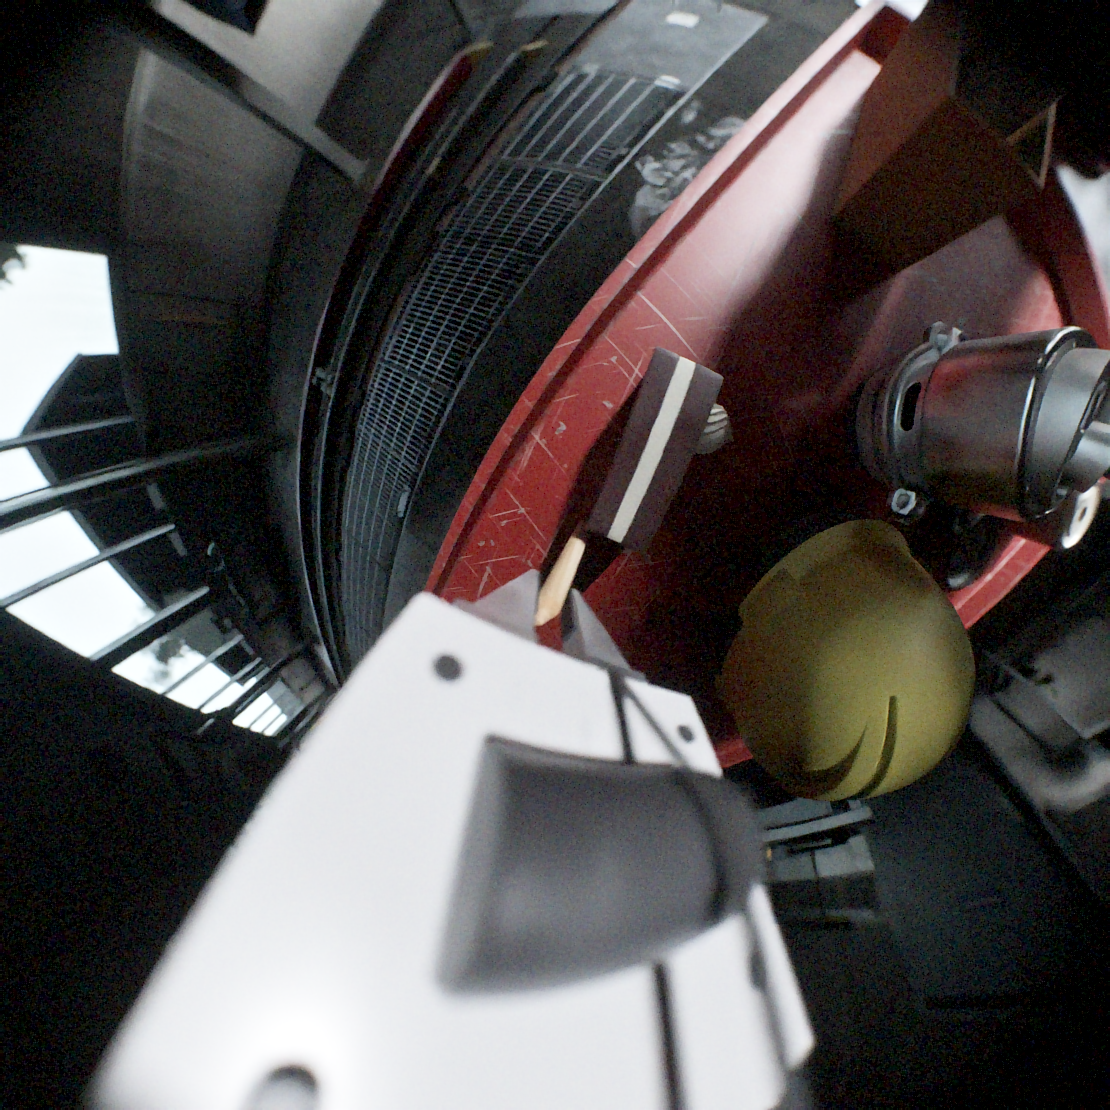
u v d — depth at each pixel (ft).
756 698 0.376
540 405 0.510
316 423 3.764
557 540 0.713
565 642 0.331
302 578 8.068
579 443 0.571
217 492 4.529
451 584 0.938
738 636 0.506
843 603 0.236
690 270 0.255
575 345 0.388
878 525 0.225
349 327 2.503
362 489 4.318
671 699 0.190
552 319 2.032
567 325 2.031
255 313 2.261
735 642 0.518
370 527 4.628
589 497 0.628
